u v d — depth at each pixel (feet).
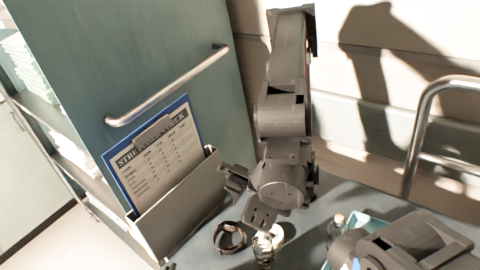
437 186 2.492
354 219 2.149
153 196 2.305
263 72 3.193
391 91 2.324
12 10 1.694
